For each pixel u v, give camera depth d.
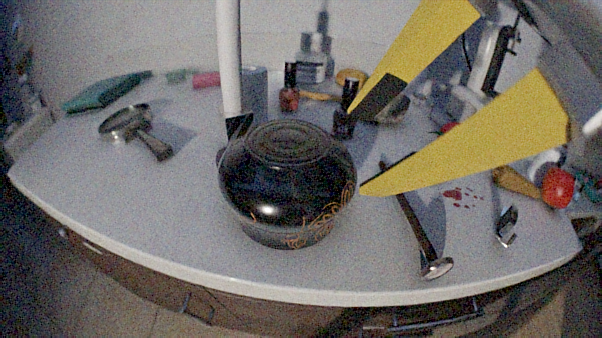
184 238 0.145
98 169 0.190
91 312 0.583
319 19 0.409
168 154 0.209
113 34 0.397
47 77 0.435
